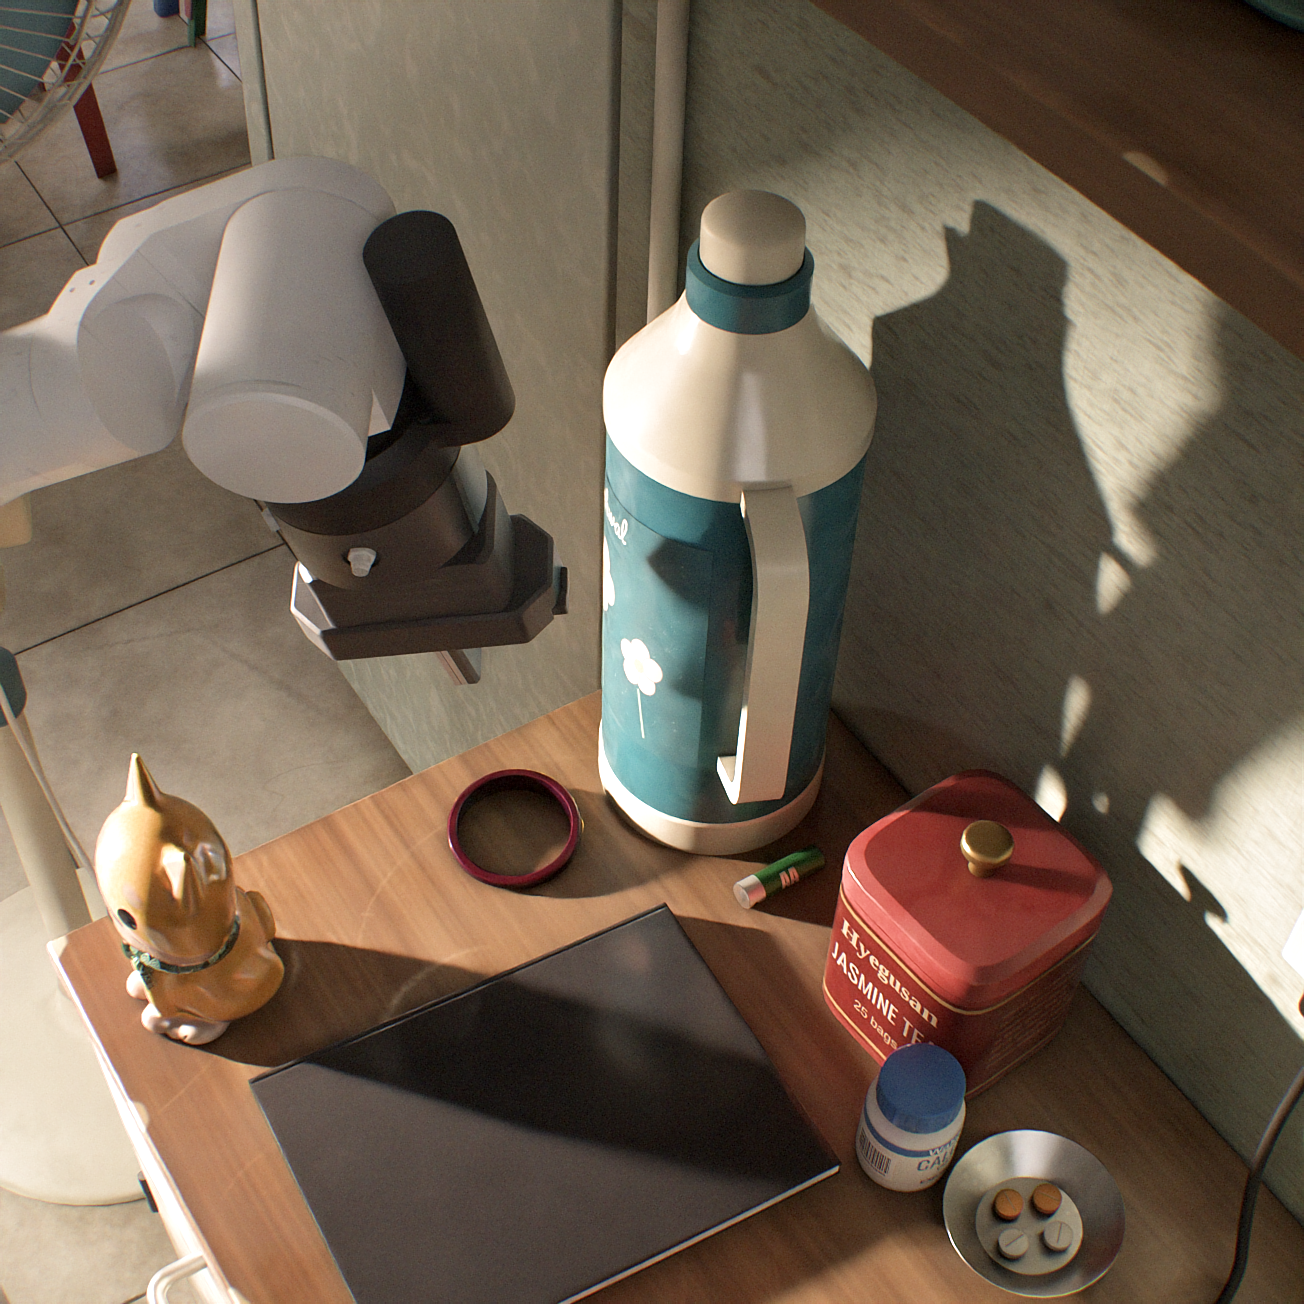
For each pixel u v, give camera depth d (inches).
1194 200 15.81
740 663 35.11
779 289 30.67
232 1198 33.74
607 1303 32.57
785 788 38.53
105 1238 65.16
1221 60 17.54
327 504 28.26
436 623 32.50
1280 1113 30.04
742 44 34.90
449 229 25.82
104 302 27.74
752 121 35.70
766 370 31.43
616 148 42.98
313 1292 32.54
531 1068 35.36
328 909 38.20
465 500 29.87
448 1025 35.96
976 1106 35.41
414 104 51.23
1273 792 30.12
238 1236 33.23
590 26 41.16
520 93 45.43
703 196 38.41
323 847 39.26
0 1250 64.61
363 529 28.87
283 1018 36.41
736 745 36.85
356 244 26.71
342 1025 36.35
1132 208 16.45
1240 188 15.97
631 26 38.10
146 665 83.96
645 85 38.60
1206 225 15.73
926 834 34.11
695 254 31.23
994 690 36.31
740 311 30.80
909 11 18.01
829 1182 34.28
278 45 58.67
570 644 56.99
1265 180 16.08
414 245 25.78
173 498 91.44
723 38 35.37
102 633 85.23
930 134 31.17
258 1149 34.45
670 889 38.75
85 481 92.18
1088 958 37.04
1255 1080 33.55
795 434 31.73
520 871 38.97
